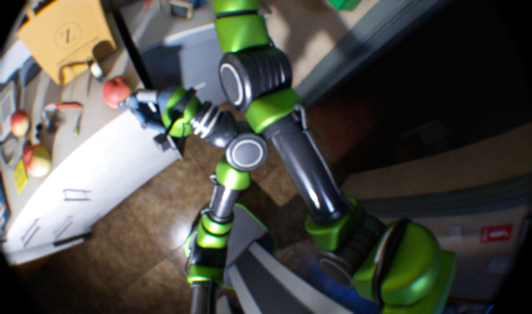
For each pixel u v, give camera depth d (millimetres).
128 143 456
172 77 627
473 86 1392
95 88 294
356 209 229
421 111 2139
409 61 2743
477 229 308
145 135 507
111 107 307
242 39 206
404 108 2850
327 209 238
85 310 429
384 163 1978
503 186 194
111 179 530
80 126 262
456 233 423
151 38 396
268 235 955
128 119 368
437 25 2236
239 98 244
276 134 245
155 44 404
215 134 246
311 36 608
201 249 361
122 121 352
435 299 84
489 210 242
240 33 200
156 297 771
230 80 235
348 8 378
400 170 1028
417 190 740
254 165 285
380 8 331
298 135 238
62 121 237
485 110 1105
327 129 1694
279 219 1270
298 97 248
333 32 526
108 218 814
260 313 386
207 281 300
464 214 370
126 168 575
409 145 1900
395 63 3635
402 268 129
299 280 432
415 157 1855
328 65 633
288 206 1324
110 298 605
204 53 636
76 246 620
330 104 1822
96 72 269
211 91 999
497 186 228
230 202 334
